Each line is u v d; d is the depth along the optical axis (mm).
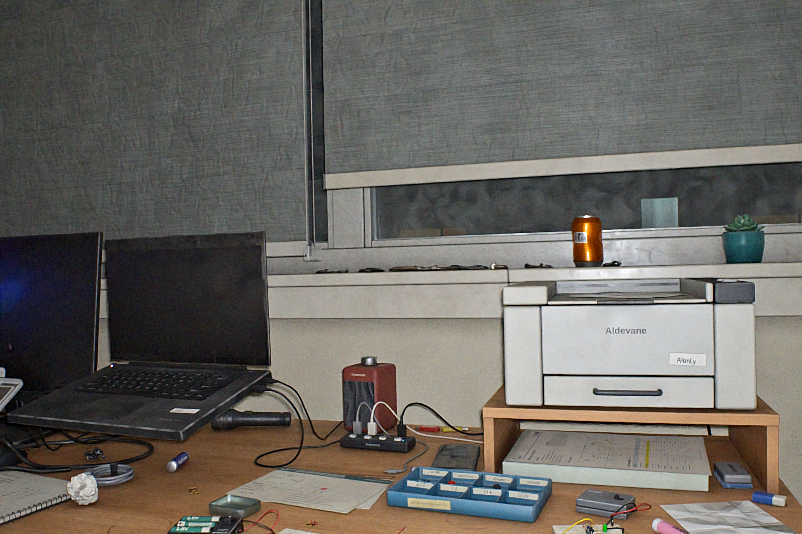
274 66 1577
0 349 1328
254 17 1595
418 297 1461
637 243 1516
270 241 1578
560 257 1567
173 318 1217
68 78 1760
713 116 1294
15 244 1342
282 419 1413
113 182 1713
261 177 1585
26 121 1803
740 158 1275
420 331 1511
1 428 1383
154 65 1678
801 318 1283
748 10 1274
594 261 1453
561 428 1420
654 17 1326
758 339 1306
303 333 1596
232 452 1229
